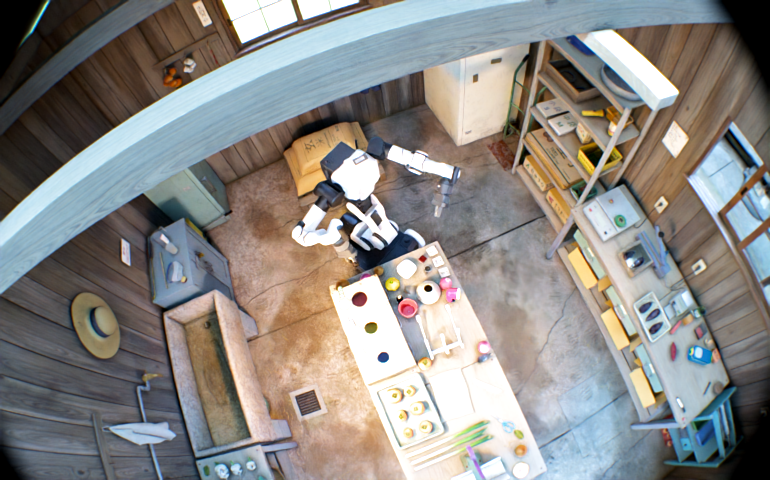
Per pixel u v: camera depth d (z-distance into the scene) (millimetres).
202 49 2546
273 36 2757
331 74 678
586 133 2398
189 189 3156
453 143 3814
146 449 1705
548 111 2628
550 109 2635
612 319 2572
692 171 1730
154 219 3072
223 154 3629
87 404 1417
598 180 2793
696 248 1906
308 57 624
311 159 3422
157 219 3138
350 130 3535
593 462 2357
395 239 3251
